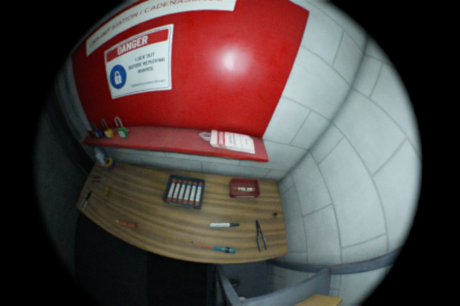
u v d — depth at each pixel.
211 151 0.335
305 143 0.445
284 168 0.612
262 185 0.660
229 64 0.216
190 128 0.393
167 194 0.524
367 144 0.157
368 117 0.133
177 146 0.327
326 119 0.322
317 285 0.118
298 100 0.290
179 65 0.208
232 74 0.241
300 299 0.097
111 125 0.332
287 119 0.359
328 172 0.347
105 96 0.209
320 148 0.402
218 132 0.380
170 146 0.322
